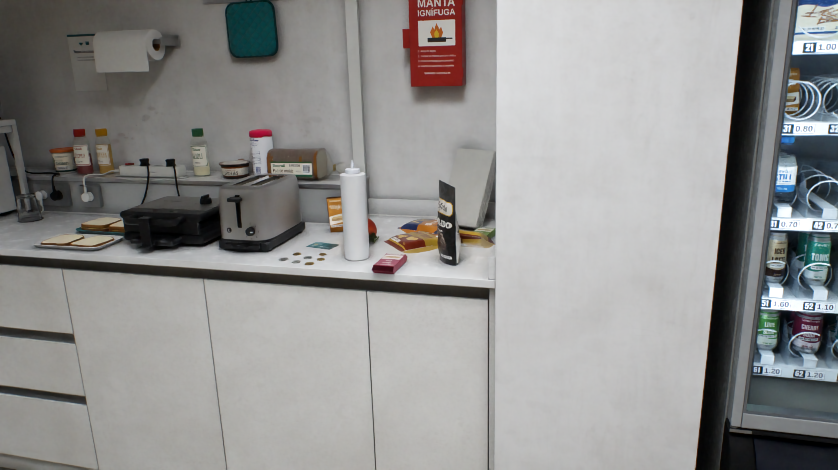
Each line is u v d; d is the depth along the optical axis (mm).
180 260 1825
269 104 2304
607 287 1514
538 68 1424
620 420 1594
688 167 1396
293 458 1932
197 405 1976
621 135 1415
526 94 1446
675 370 1524
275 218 1895
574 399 1612
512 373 1638
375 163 2256
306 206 2183
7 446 2257
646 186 1430
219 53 2303
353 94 2185
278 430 1919
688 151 1388
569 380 1602
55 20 2446
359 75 2161
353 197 1723
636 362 1544
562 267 1530
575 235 1501
